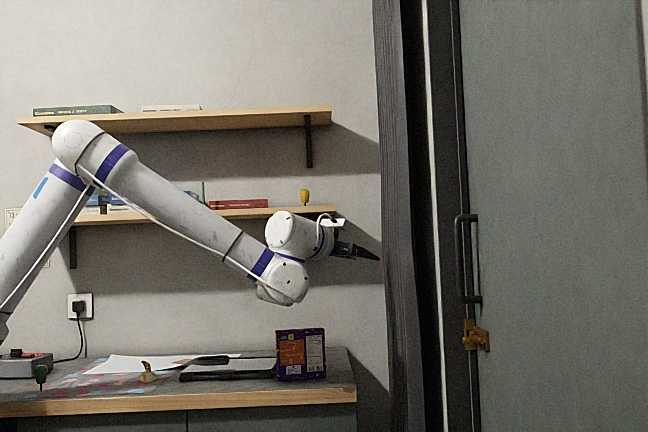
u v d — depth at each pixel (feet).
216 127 7.349
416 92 5.673
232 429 5.261
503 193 3.990
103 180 4.725
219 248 4.848
